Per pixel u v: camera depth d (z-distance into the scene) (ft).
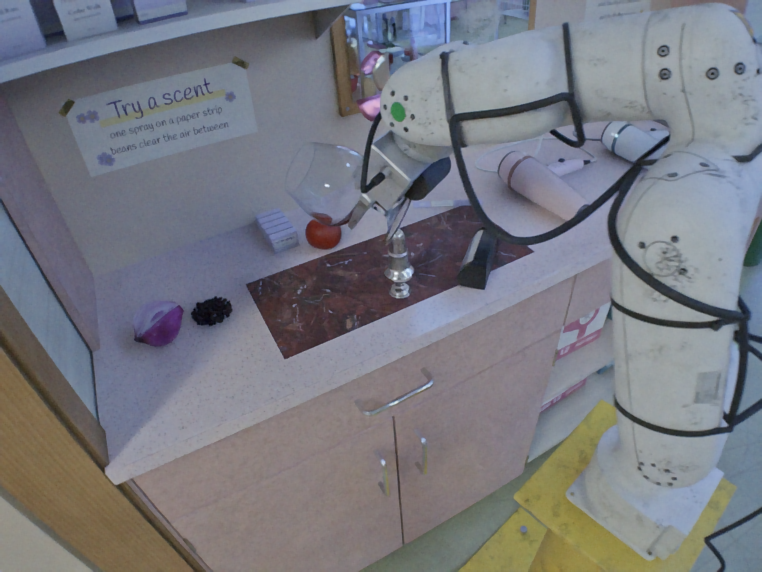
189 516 2.302
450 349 2.584
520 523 4.170
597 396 4.831
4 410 1.465
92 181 2.560
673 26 0.952
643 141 3.338
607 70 1.063
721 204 0.849
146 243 2.914
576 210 2.806
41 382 1.513
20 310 1.641
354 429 2.562
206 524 2.406
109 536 2.044
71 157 2.439
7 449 1.546
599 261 2.767
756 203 0.948
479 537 4.145
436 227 2.997
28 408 1.508
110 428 1.991
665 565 1.686
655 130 3.650
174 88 2.513
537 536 4.063
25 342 1.493
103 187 2.608
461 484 3.720
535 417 3.697
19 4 1.618
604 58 1.061
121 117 2.459
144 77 2.411
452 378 2.757
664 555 1.681
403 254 2.355
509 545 4.027
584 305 3.076
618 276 1.007
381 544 3.641
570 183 3.332
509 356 2.969
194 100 2.600
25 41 1.695
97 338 2.385
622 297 1.014
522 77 1.096
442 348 2.542
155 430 1.975
